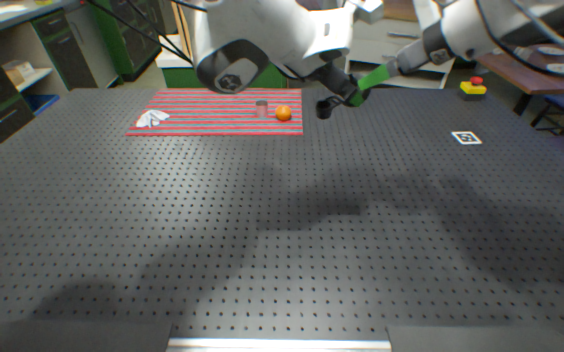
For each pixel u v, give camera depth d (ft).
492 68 5.514
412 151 2.956
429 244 2.095
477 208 2.358
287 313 1.730
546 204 2.386
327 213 2.327
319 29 1.340
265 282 1.880
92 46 9.179
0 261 2.010
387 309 1.743
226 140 3.128
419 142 3.077
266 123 3.378
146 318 1.712
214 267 1.965
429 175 2.671
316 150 2.979
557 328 1.543
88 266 1.976
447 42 1.315
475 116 3.486
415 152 2.942
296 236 2.156
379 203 2.407
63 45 7.867
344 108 3.658
